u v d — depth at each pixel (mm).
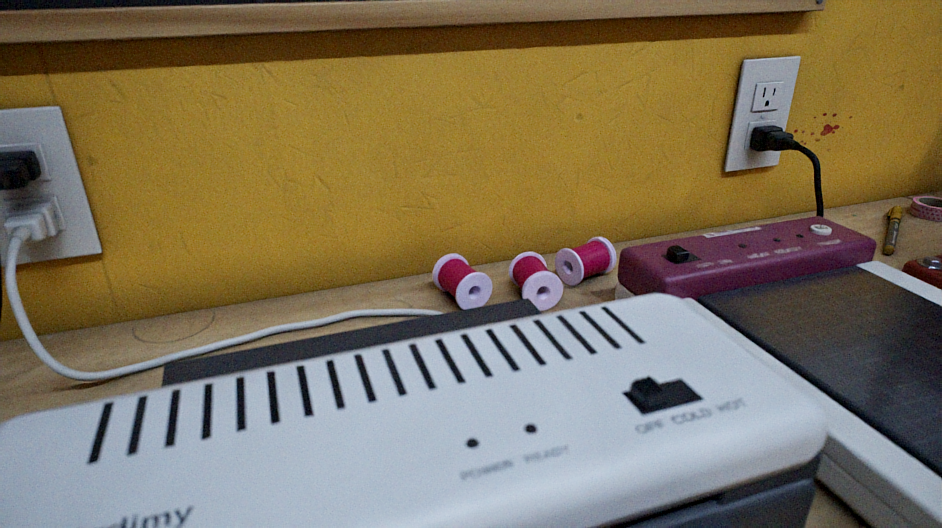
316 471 240
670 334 326
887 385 360
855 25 642
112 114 454
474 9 490
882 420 333
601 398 279
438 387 287
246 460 246
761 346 404
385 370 300
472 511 227
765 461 266
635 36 565
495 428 262
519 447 251
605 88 577
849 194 741
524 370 299
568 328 332
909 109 716
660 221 663
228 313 525
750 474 266
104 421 268
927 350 392
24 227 425
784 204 713
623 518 253
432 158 549
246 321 513
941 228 676
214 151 487
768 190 696
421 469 241
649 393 268
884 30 657
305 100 494
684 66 595
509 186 586
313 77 489
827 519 326
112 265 497
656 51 579
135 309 518
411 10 475
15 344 485
